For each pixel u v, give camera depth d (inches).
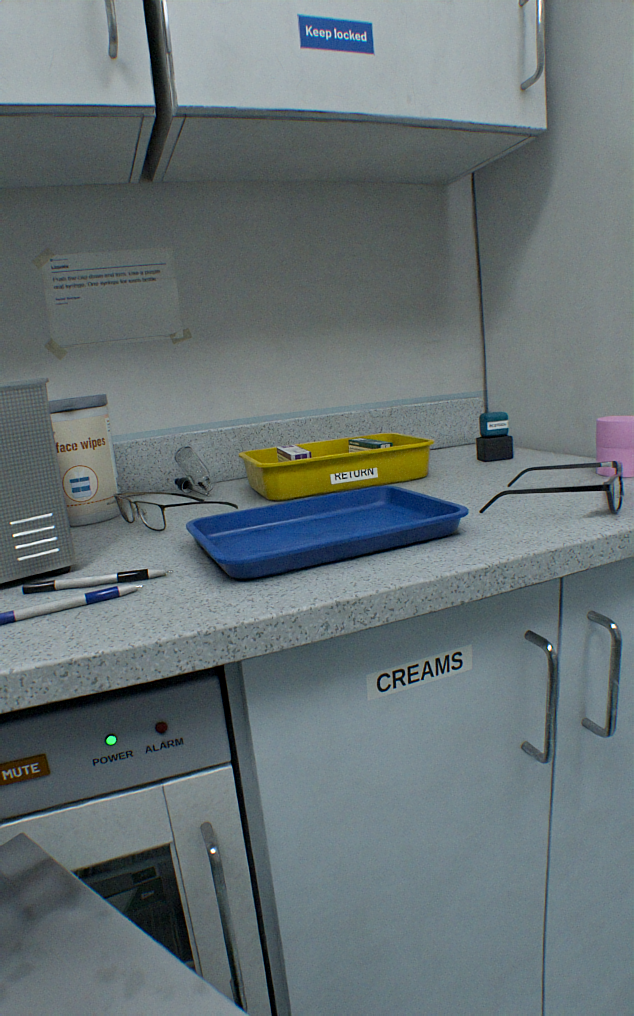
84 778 17.68
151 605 19.05
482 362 46.05
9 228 33.73
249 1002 21.48
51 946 13.11
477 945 25.05
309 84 27.71
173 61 25.54
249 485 37.72
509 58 30.89
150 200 36.06
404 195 41.47
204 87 26.19
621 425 29.32
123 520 31.53
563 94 33.30
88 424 30.48
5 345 34.91
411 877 22.85
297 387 41.51
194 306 38.22
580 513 24.33
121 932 13.35
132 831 18.54
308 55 27.42
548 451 39.53
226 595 19.33
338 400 42.68
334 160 35.26
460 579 19.44
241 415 40.58
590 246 33.77
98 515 31.38
